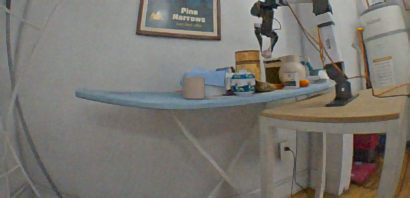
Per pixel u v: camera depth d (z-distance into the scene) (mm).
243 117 993
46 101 625
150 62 929
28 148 444
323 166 648
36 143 490
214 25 1144
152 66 925
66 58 757
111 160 645
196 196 701
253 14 934
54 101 646
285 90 742
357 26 1774
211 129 903
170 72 949
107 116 737
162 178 696
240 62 880
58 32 782
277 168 918
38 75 654
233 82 687
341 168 759
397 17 1298
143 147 739
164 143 786
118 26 931
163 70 939
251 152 917
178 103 537
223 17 1198
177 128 844
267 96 654
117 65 856
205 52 1067
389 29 1296
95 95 525
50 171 448
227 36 1158
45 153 491
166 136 806
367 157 863
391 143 242
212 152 849
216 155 848
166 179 700
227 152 874
